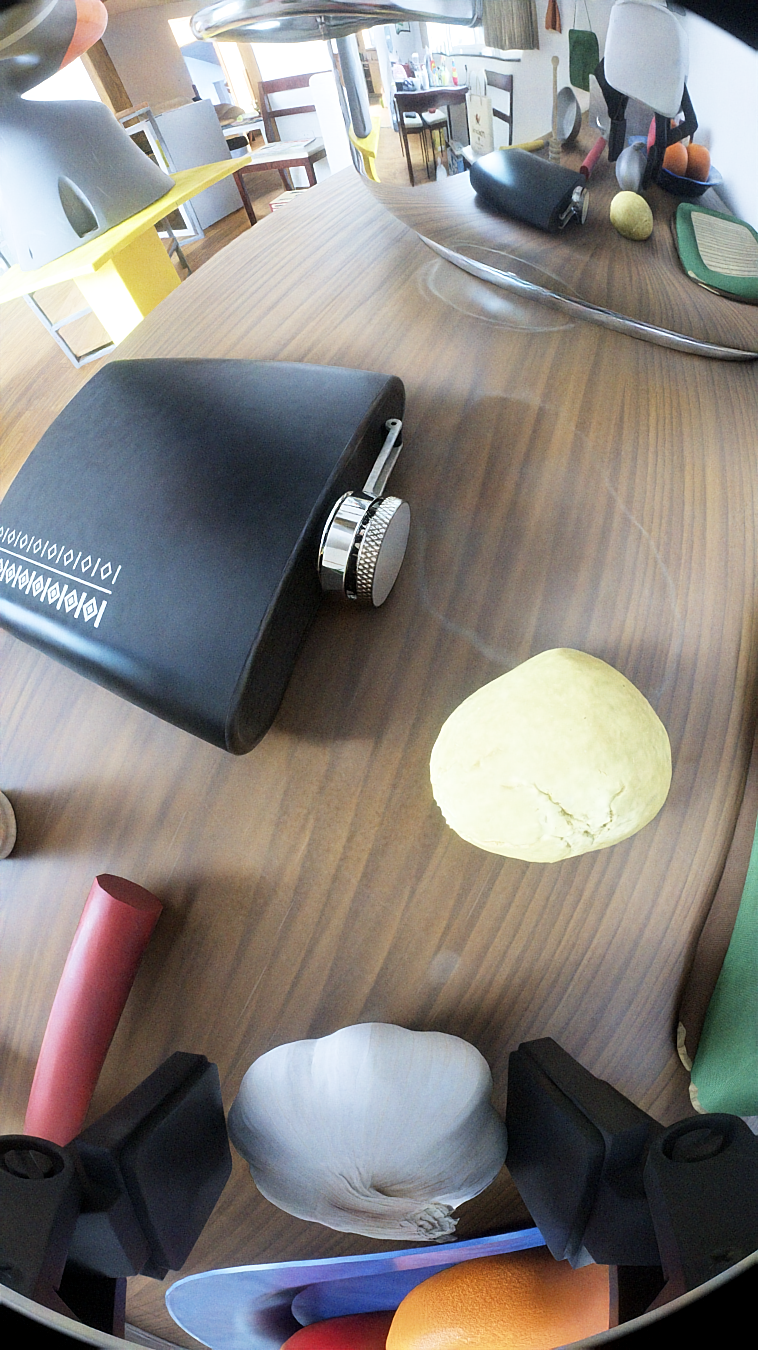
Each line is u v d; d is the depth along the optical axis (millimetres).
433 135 71
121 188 312
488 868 86
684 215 55
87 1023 71
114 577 91
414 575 106
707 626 91
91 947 76
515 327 126
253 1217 61
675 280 76
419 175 89
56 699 113
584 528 103
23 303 2090
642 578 97
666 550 98
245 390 101
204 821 98
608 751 67
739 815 77
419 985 81
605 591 98
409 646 102
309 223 171
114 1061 82
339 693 101
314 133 1346
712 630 91
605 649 95
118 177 299
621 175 54
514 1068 56
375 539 83
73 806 103
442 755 80
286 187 1699
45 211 288
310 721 101
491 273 127
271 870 93
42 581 96
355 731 99
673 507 101
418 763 95
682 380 112
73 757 107
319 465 89
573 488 106
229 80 2507
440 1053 58
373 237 157
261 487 89
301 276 152
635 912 78
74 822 102
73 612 92
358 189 182
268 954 88
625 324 113
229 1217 61
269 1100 50
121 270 441
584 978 75
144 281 487
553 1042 57
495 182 77
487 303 132
